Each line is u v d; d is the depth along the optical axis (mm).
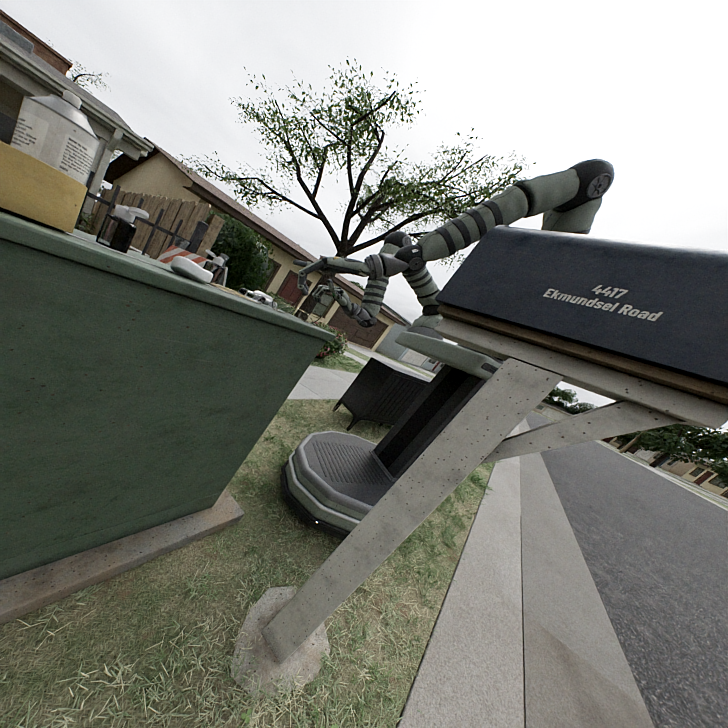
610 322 343
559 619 1083
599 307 351
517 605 1053
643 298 330
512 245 417
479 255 440
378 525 511
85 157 361
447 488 456
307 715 535
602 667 942
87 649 501
